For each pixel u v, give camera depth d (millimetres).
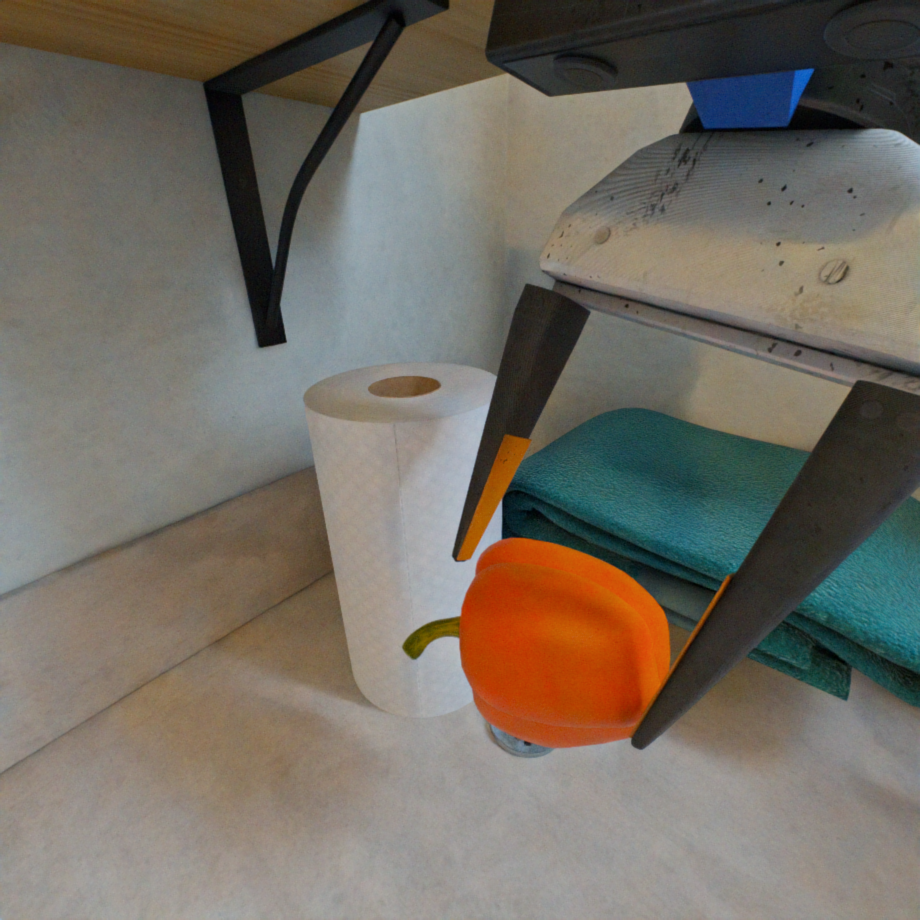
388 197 435
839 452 113
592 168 486
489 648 175
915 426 103
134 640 352
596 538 348
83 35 229
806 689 350
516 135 526
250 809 286
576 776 299
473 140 497
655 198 147
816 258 115
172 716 344
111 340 303
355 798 290
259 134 338
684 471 401
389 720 337
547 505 372
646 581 327
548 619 167
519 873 254
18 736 310
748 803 282
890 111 110
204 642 397
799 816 275
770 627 126
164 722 339
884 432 107
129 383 317
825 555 115
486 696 181
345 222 408
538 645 166
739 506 353
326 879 254
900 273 104
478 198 526
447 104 459
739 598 128
